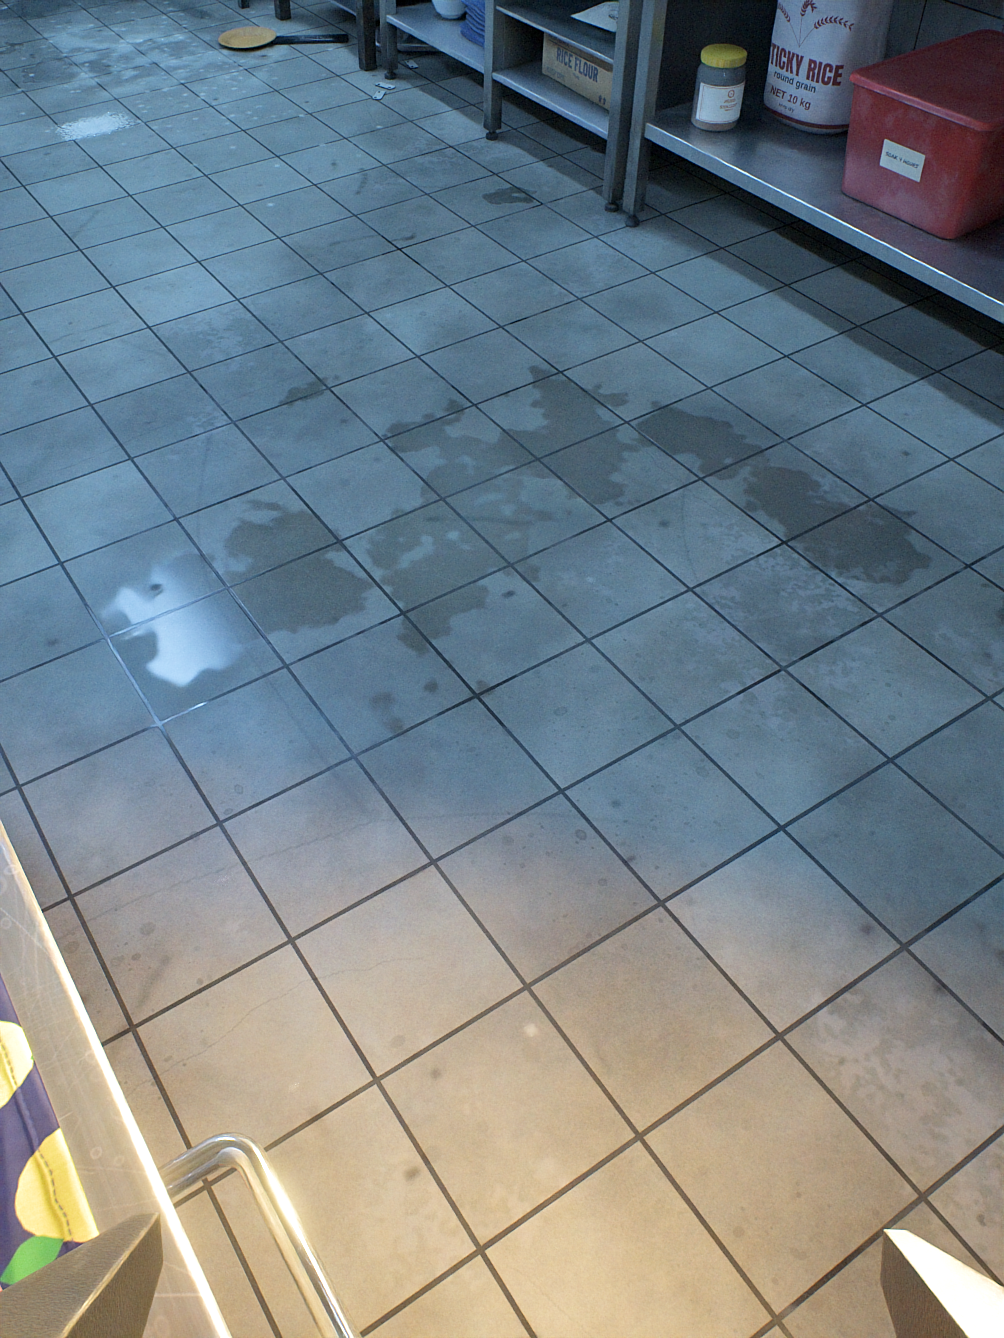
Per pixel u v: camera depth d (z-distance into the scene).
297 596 1.777
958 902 1.382
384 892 1.403
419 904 1.390
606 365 2.225
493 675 1.654
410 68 3.352
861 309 2.360
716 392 2.154
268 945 1.354
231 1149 0.442
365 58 3.315
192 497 1.953
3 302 2.427
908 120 2.026
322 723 1.595
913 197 2.085
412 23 3.127
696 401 2.134
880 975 1.316
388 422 2.100
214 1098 1.227
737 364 2.221
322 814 1.486
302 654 1.689
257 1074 1.245
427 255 2.548
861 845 1.441
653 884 1.406
